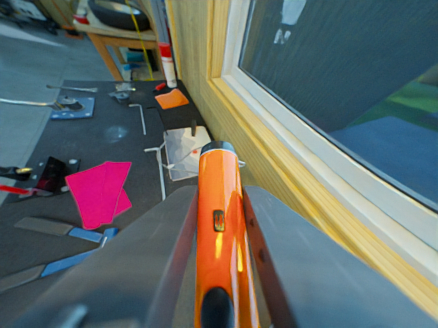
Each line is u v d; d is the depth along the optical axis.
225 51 0.413
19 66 2.381
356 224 0.204
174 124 0.642
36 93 2.054
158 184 0.446
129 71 2.286
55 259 0.319
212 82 0.475
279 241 0.051
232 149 0.113
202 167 0.104
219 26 0.370
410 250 0.182
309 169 0.257
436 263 0.178
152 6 1.296
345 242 0.200
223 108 0.414
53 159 0.423
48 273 0.292
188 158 0.523
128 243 0.052
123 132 0.573
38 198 0.390
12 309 0.283
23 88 2.078
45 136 0.517
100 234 0.334
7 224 0.353
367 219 0.201
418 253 0.181
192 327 0.276
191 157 0.527
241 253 0.077
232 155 0.108
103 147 0.514
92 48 3.274
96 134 0.550
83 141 0.522
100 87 0.758
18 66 2.377
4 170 0.378
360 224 0.205
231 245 0.075
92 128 0.567
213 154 0.104
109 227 0.359
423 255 0.181
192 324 0.278
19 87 2.079
